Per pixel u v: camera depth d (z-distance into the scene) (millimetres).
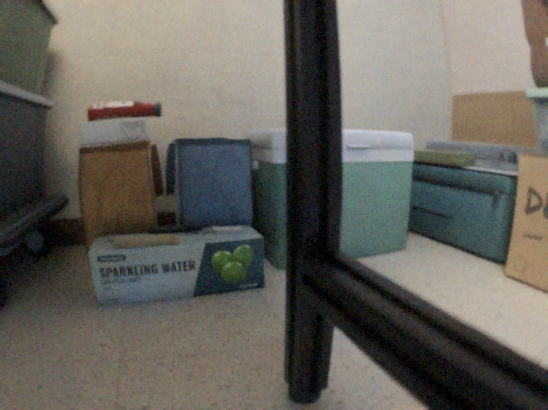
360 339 242
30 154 769
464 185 912
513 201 752
